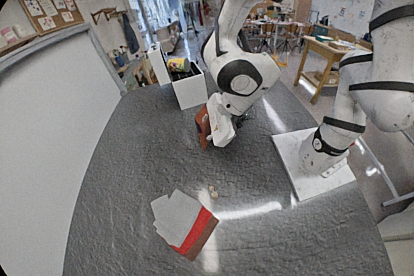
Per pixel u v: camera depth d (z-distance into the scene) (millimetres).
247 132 580
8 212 157
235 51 241
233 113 373
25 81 257
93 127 650
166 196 442
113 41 1596
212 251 322
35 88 304
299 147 479
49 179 343
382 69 122
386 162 973
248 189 428
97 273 269
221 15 230
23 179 237
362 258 207
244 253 308
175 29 4965
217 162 508
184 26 6421
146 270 291
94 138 649
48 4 490
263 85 299
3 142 184
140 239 353
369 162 1040
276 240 315
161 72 539
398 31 76
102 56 716
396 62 98
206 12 6611
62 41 401
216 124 418
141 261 308
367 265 187
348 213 306
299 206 363
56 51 380
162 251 329
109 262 298
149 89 960
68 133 474
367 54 160
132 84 1384
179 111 730
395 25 75
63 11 667
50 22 574
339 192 357
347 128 251
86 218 397
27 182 250
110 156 590
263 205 388
